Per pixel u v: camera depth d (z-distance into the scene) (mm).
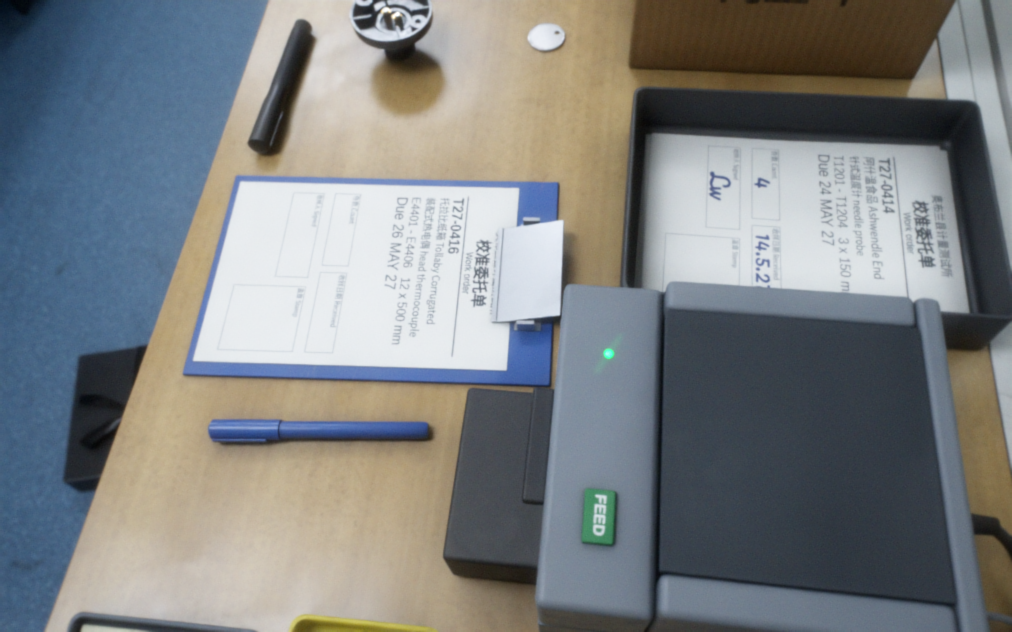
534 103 648
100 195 1825
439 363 542
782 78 647
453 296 565
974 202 559
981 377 524
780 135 615
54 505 1500
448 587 479
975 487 492
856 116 593
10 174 1864
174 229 1773
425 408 531
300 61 671
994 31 661
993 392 519
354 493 507
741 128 616
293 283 576
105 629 470
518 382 533
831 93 637
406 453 518
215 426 518
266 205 609
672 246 571
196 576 489
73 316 1684
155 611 481
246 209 608
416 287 570
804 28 606
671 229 578
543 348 544
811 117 599
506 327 552
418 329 554
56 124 1928
